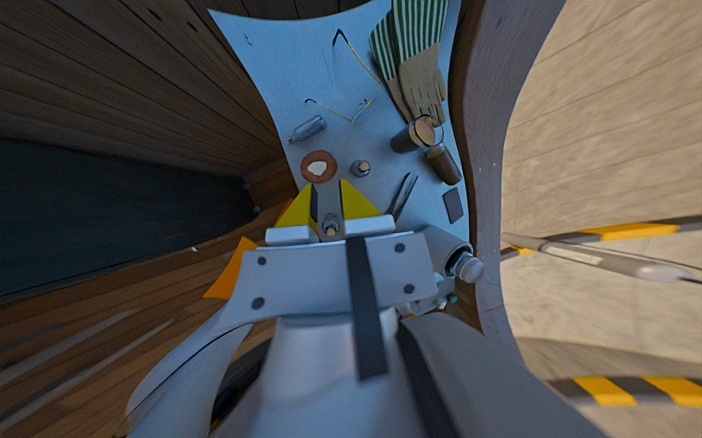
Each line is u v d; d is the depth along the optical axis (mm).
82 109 436
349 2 310
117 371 1315
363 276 64
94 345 1236
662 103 1735
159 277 1174
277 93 264
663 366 3264
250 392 60
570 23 1354
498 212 458
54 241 452
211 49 318
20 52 354
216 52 321
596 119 1672
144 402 278
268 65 254
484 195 422
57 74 375
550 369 3094
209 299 1297
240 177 1092
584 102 1588
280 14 295
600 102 1620
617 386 3061
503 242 2035
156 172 617
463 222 450
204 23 297
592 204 2065
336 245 81
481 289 559
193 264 1187
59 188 490
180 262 1167
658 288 2898
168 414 249
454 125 389
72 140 531
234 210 882
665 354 3332
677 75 1669
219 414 1581
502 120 365
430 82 290
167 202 588
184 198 633
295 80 265
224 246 1197
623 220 2209
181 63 336
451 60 352
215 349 286
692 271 2783
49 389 1215
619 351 3330
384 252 79
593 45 1441
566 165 1805
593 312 3107
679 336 3196
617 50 1496
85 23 312
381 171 354
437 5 265
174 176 649
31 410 1063
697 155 1996
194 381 264
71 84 388
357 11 267
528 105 1477
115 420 1411
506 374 52
